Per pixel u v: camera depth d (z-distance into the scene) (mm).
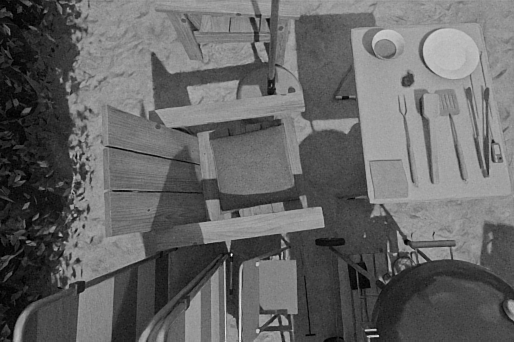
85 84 1927
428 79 1202
